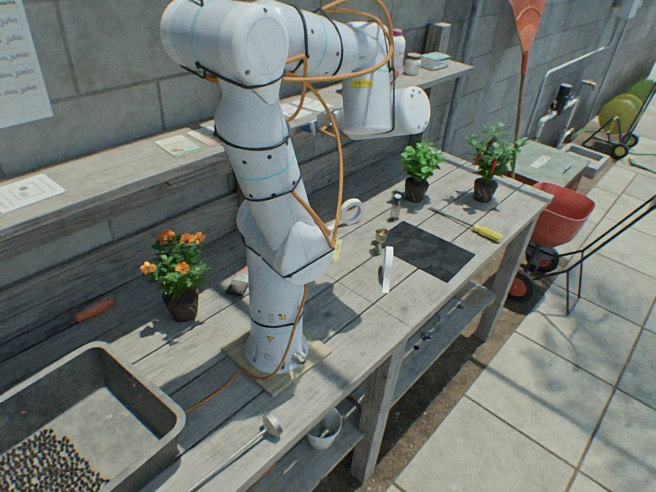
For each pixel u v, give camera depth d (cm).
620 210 367.4
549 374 227.5
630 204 376.9
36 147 101.2
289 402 106.0
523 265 299.5
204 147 114.7
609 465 190.0
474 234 167.5
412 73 177.0
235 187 153.2
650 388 224.1
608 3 382.9
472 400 212.8
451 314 210.8
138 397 96.9
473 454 190.7
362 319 129.1
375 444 164.1
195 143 116.2
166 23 64.7
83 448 93.1
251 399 106.3
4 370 107.0
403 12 178.6
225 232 156.3
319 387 109.9
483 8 224.8
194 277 115.3
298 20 72.3
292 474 146.6
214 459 93.9
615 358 238.7
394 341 123.3
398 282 143.0
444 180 199.9
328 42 78.0
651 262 311.6
